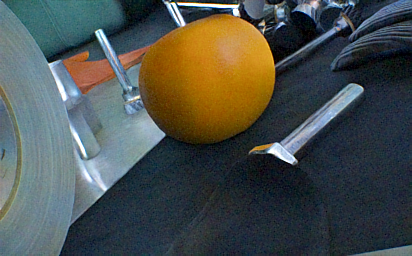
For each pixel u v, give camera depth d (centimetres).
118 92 63.4
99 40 54.6
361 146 34.3
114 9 89.9
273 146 33.3
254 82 40.3
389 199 29.1
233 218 32.7
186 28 42.0
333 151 35.1
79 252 37.5
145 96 41.4
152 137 48.4
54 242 37.1
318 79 44.9
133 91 55.3
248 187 33.3
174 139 46.6
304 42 53.0
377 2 54.0
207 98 39.6
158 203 38.7
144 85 41.3
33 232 36.2
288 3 55.0
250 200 32.9
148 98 41.1
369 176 31.4
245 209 32.7
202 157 41.8
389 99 37.6
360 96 38.2
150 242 35.0
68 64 80.7
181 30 41.9
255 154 33.4
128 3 91.0
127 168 45.2
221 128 40.4
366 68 43.0
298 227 29.6
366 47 40.2
